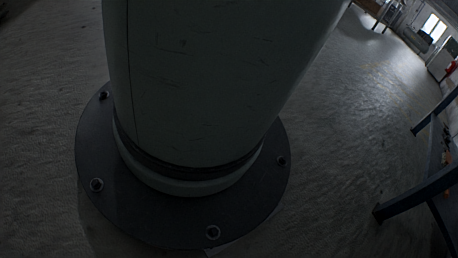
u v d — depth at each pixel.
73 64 0.503
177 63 0.141
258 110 0.198
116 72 0.181
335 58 1.038
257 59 0.140
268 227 0.385
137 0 0.110
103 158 0.329
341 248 0.385
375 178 0.553
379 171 0.579
